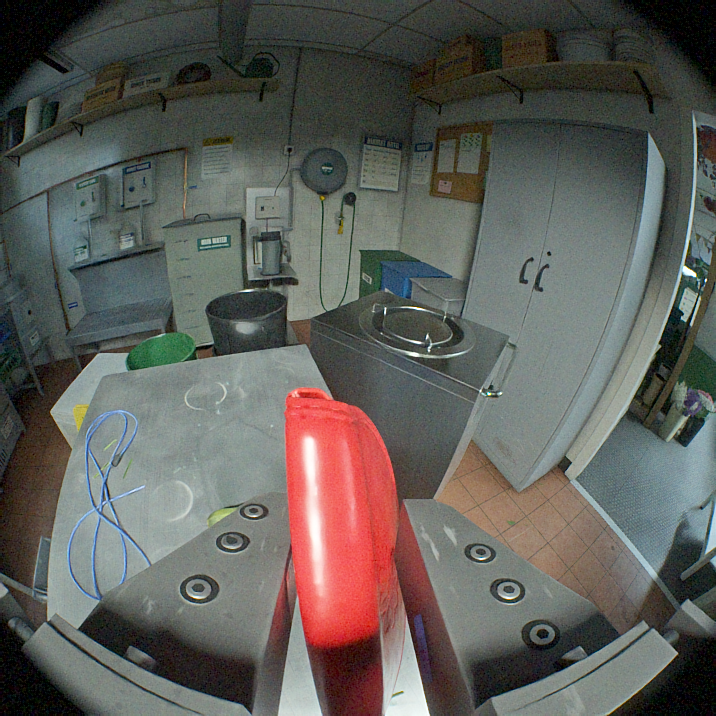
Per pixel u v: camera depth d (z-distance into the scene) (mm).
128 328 1744
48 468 974
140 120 1275
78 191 1241
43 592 206
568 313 1006
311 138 2005
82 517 265
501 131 1031
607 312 832
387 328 999
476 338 1005
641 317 947
